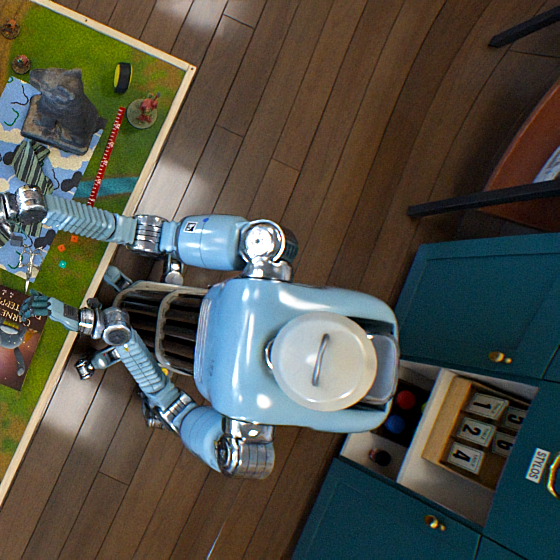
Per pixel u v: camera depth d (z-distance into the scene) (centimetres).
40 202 121.2
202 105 237.0
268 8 240.0
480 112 236.4
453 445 185.5
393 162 235.1
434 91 237.2
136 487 226.3
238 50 238.6
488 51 238.2
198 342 129.0
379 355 103.7
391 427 213.5
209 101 237.1
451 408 184.8
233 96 237.2
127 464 226.9
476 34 238.7
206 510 225.5
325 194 234.3
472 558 158.8
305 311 108.5
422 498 176.4
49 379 139.8
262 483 226.2
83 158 144.0
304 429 227.6
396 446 217.3
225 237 119.7
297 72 237.9
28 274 141.6
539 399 159.9
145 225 133.1
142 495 226.1
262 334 108.8
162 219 133.1
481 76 237.5
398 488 185.2
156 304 180.0
